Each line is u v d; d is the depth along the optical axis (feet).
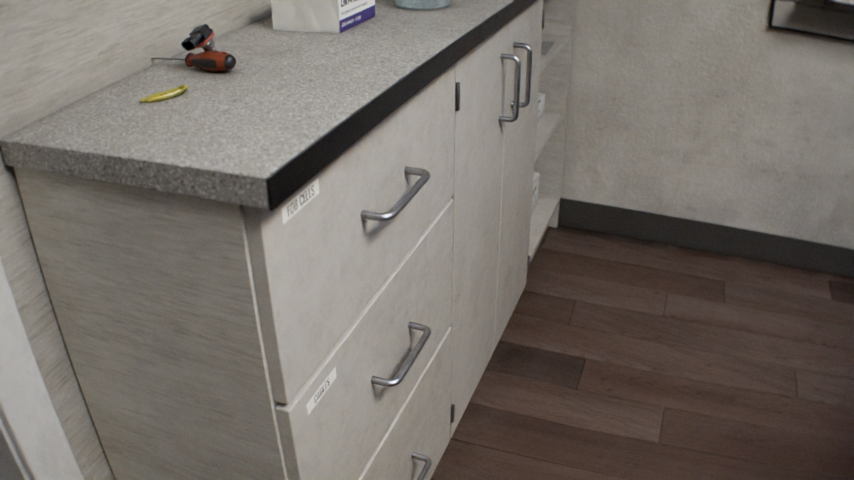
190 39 2.704
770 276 6.933
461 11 3.706
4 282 2.333
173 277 2.272
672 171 7.107
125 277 2.367
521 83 4.804
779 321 6.265
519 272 5.883
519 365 5.831
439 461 4.931
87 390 2.831
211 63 2.734
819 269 6.978
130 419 2.805
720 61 6.399
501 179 4.719
